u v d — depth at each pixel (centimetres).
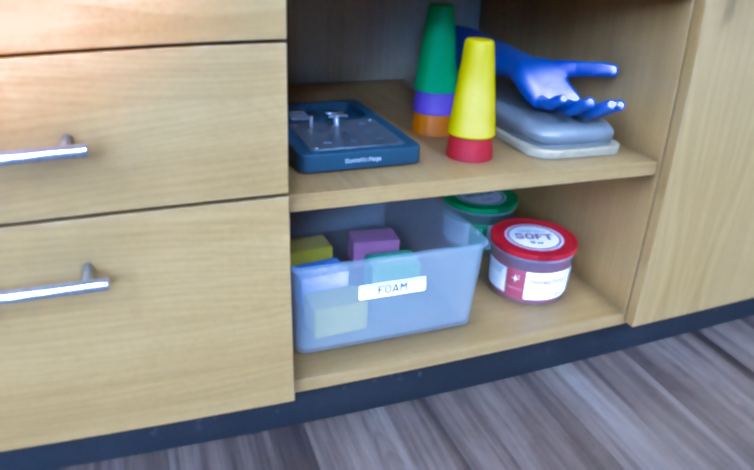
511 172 73.4
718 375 94.5
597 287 95.7
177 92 53.6
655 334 101.8
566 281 92.7
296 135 75.4
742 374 94.7
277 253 63.8
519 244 90.7
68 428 63.8
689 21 72.1
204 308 63.6
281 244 63.6
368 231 100.8
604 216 92.2
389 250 99.1
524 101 88.8
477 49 71.0
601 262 94.1
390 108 98.2
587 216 96.1
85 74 50.2
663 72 77.3
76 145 48.6
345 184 67.6
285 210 62.1
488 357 89.6
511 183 73.4
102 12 48.6
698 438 81.6
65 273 56.8
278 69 55.9
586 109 76.2
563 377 93.6
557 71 87.0
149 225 57.8
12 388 59.6
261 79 55.7
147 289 60.4
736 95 77.2
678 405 87.9
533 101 82.4
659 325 101.2
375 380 83.9
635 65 81.9
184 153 56.1
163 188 56.8
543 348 93.0
